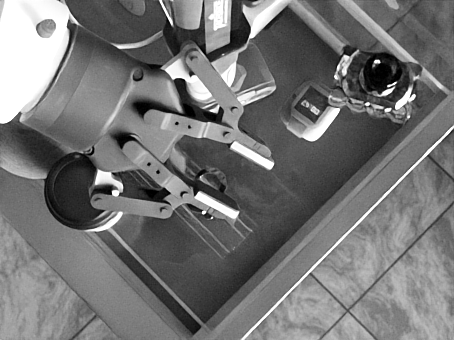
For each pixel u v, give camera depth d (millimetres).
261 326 1767
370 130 1328
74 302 1770
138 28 1351
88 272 844
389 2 886
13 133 812
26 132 811
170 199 659
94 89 583
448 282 1788
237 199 1306
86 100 583
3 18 551
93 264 846
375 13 1888
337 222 856
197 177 852
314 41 1351
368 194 862
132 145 621
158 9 1357
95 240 1283
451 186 1823
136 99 617
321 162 1318
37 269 1781
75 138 599
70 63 576
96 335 1759
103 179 644
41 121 590
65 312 1766
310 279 1785
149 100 619
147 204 651
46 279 1777
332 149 1322
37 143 814
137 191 660
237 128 646
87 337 1758
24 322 1762
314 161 1318
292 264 848
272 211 1304
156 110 614
